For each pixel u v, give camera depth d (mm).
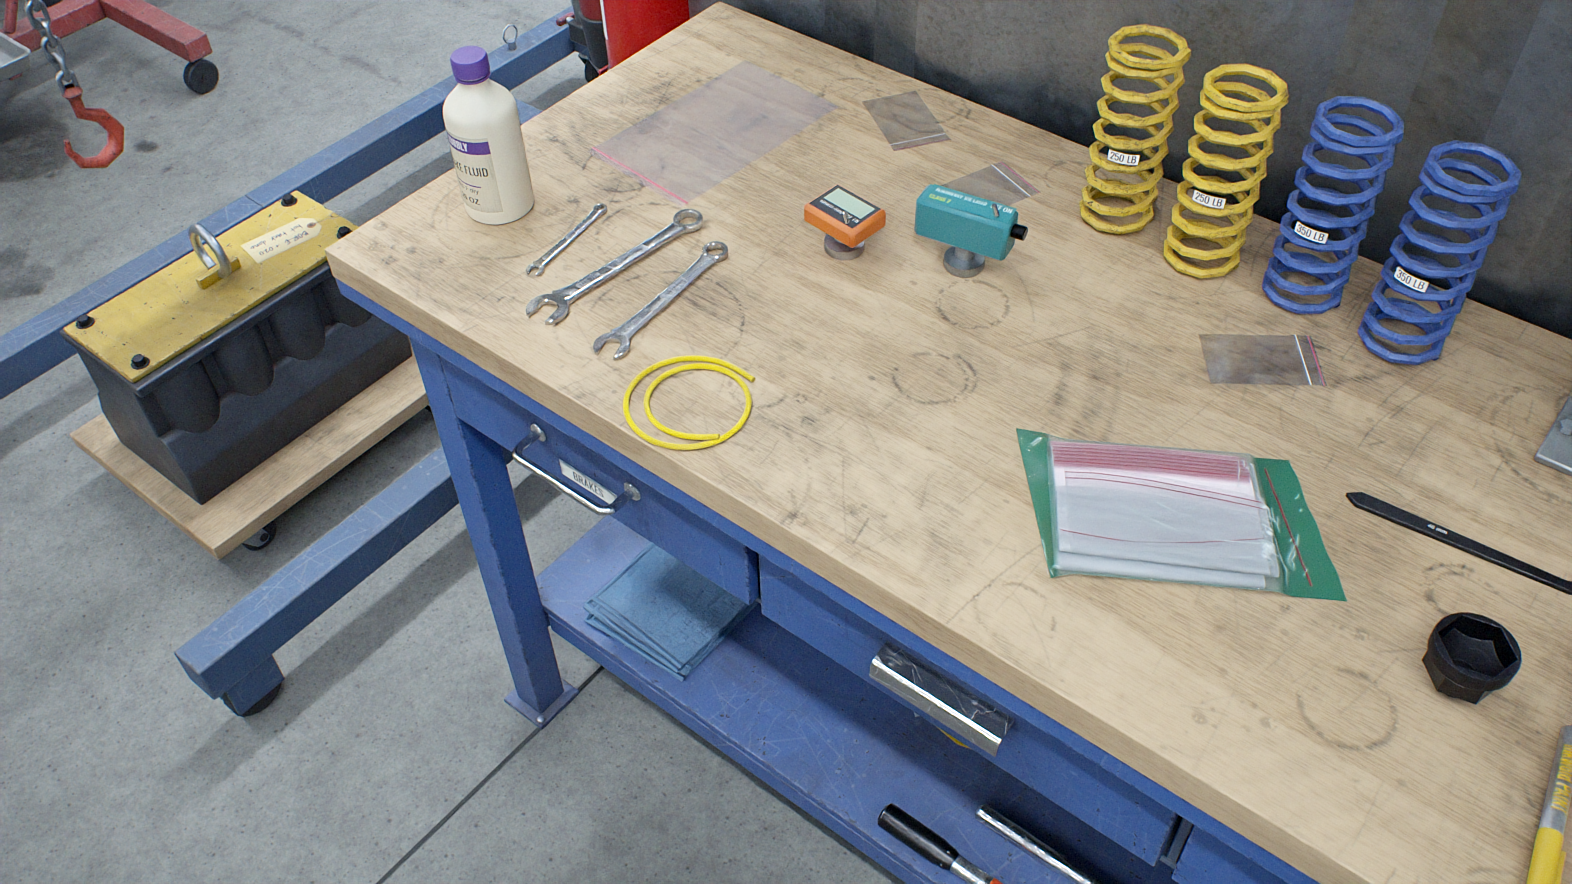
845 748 1673
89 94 3129
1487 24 1148
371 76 3162
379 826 1849
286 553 2182
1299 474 1124
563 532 2202
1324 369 1209
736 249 1340
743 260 1328
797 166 1435
